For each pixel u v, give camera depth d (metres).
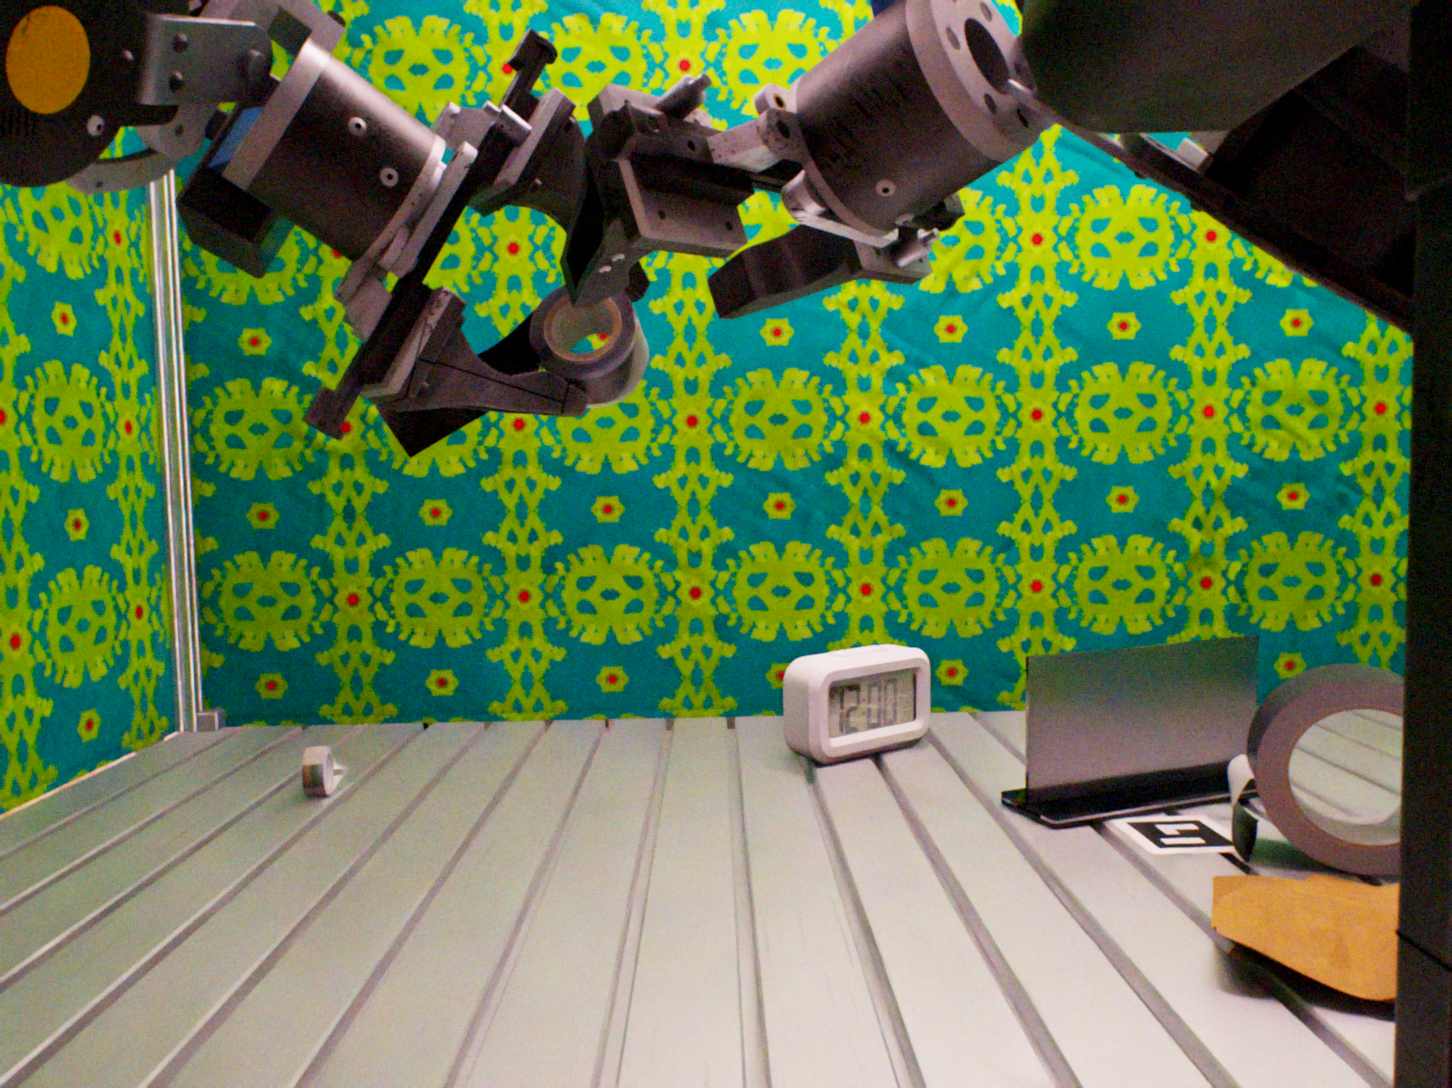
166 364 0.955
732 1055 0.413
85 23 0.265
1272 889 0.534
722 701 0.995
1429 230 0.136
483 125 0.395
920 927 0.526
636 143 0.279
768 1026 0.434
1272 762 0.593
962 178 0.307
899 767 0.813
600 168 0.301
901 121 0.292
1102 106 0.148
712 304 0.969
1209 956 0.489
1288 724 0.589
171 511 0.962
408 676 0.991
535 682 0.993
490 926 0.536
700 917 0.543
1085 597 0.991
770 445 0.979
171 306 0.947
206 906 0.570
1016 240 0.967
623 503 0.981
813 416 0.977
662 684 0.994
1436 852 0.137
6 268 0.753
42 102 0.263
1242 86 0.138
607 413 0.976
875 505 0.983
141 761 0.873
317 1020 0.446
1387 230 0.271
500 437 0.976
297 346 0.969
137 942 0.525
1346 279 0.280
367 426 0.975
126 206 0.910
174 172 0.955
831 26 0.953
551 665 0.992
